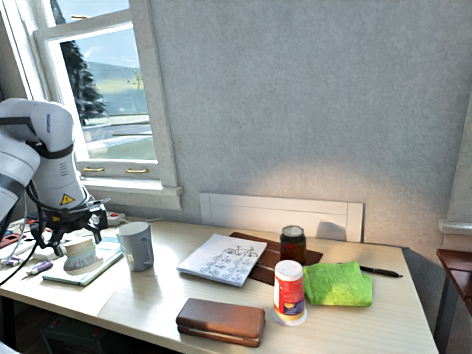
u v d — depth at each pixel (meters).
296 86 0.705
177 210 0.990
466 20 0.548
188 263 0.672
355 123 0.684
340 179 0.743
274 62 0.704
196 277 0.648
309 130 0.730
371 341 0.450
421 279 0.755
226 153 0.841
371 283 0.575
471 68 0.570
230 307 0.495
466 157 0.610
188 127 0.859
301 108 0.718
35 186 0.474
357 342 0.450
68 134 0.440
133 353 1.259
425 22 0.572
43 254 0.757
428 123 0.629
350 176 0.731
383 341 0.448
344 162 0.725
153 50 0.796
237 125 0.798
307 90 0.698
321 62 0.666
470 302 0.505
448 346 0.791
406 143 0.658
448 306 0.665
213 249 0.745
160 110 0.855
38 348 1.321
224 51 0.741
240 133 0.803
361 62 0.636
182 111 0.848
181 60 0.793
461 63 0.573
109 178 1.120
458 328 0.763
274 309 0.513
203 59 0.769
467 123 0.590
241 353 0.444
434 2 0.557
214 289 0.602
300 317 0.496
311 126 0.724
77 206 0.515
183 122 0.859
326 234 0.793
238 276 0.609
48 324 1.090
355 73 0.648
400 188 0.696
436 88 0.602
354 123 0.685
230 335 0.456
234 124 0.800
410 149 0.659
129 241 0.644
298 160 0.768
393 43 0.603
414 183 0.681
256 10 0.679
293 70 0.694
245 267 0.638
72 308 0.573
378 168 0.699
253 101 0.758
